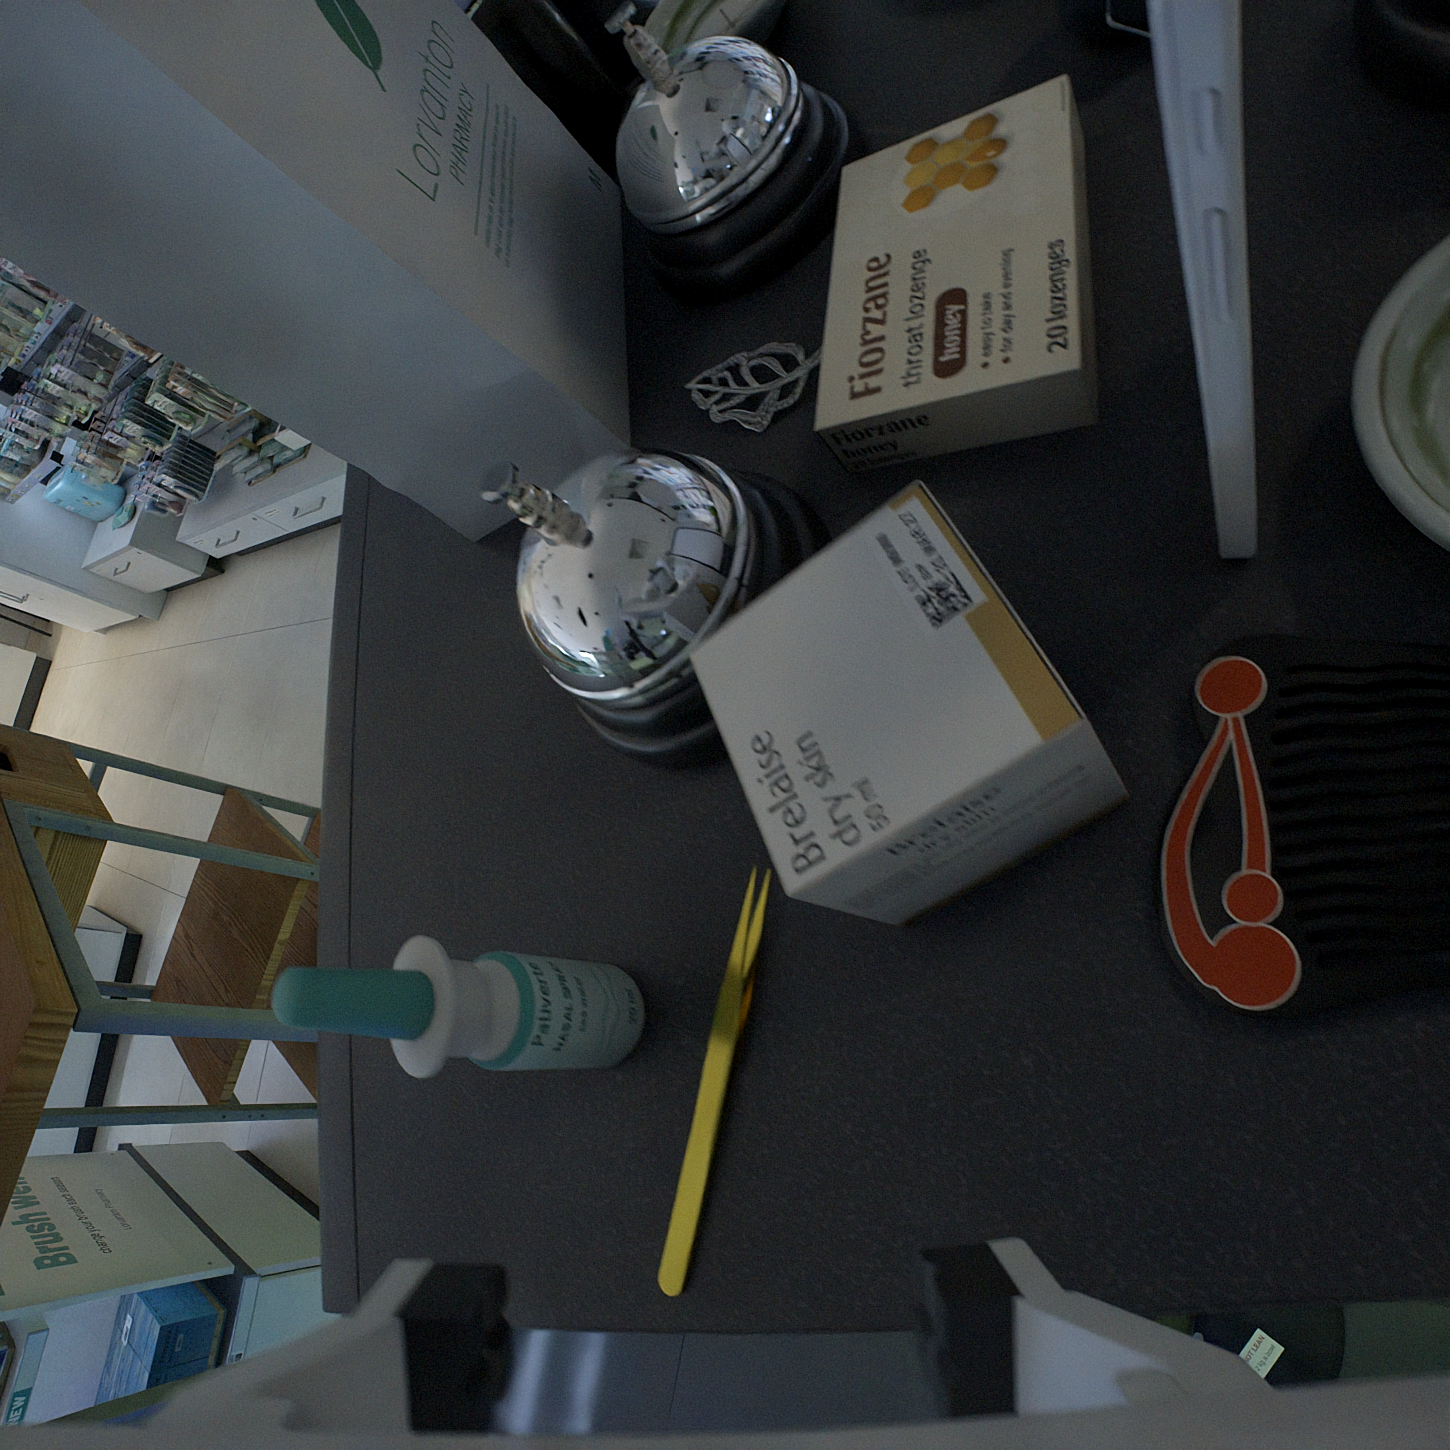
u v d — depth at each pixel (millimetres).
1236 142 86
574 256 320
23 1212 1421
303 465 2378
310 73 210
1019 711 140
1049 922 182
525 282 277
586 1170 235
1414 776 147
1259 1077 149
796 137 265
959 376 207
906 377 216
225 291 233
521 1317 233
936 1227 176
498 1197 251
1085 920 177
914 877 170
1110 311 211
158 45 174
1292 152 192
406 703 353
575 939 261
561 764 286
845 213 248
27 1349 1153
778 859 159
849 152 274
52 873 1054
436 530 380
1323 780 156
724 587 213
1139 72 226
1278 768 155
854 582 166
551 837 280
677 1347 1233
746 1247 200
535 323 276
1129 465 198
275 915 1371
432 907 307
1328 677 153
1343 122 186
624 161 277
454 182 254
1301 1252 137
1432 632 151
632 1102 232
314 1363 78
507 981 202
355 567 419
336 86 217
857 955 206
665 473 213
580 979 220
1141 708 182
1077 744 140
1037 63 250
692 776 252
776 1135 205
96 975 2656
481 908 291
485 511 340
